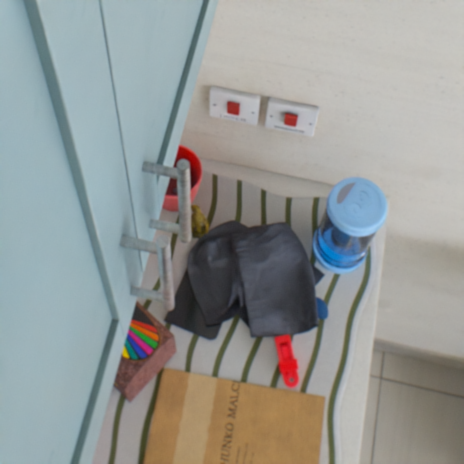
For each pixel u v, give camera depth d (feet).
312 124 4.721
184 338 4.811
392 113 4.517
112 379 2.730
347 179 4.604
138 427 4.555
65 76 1.523
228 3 4.055
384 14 3.858
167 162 3.022
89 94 1.721
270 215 5.214
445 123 4.480
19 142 1.421
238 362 4.740
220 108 4.807
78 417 2.415
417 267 6.097
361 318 4.877
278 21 4.082
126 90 2.075
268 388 4.652
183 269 5.029
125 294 2.657
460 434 7.381
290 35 4.153
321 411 4.586
